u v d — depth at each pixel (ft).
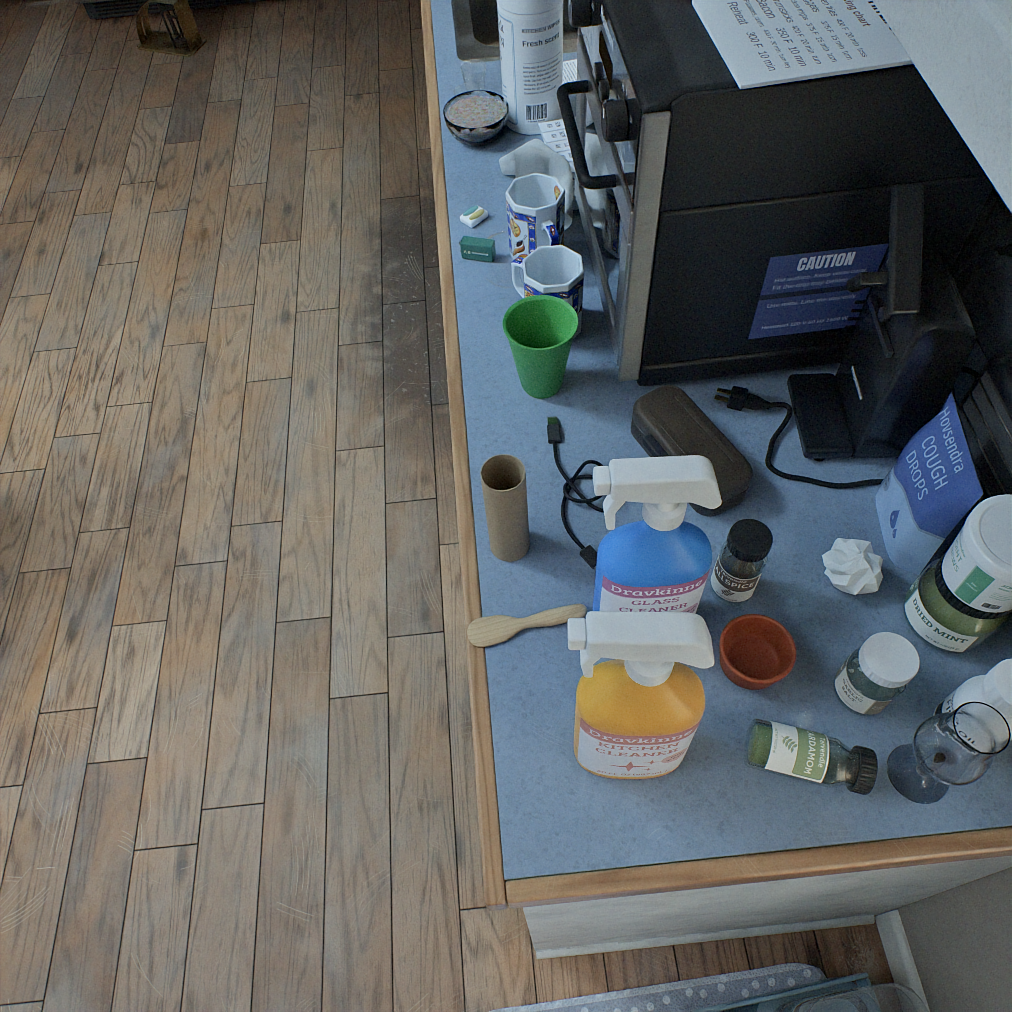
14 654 6.105
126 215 8.820
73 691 5.921
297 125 9.534
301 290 8.038
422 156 9.082
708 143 2.320
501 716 2.570
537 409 3.220
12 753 5.699
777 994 4.311
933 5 1.560
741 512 2.917
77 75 10.390
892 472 2.754
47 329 7.946
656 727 2.035
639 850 2.338
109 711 5.824
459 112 4.129
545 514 2.959
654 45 2.344
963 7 1.469
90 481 6.932
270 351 7.621
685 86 2.210
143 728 5.742
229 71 10.239
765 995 4.442
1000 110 1.399
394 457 6.883
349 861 5.197
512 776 2.469
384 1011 4.750
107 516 6.726
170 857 5.271
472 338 3.444
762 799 2.393
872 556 2.657
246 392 7.365
